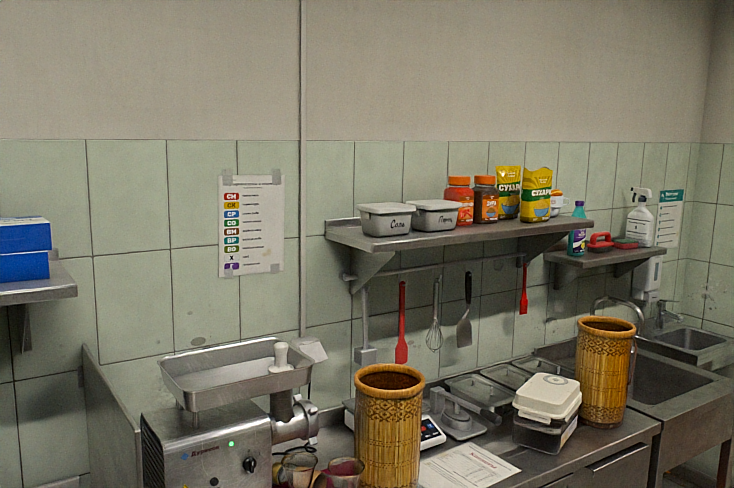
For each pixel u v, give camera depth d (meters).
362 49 1.954
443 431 2.064
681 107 2.997
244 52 1.742
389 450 1.572
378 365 1.710
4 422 1.551
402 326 2.133
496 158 2.358
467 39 2.185
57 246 1.554
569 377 2.381
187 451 1.434
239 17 1.718
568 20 2.457
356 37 1.935
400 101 2.067
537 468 1.850
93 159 1.568
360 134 2.000
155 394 1.757
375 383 1.720
